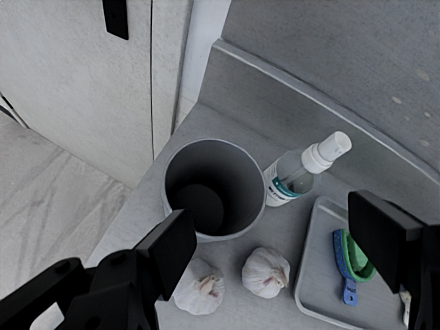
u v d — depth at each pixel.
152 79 0.329
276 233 0.247
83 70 0.404
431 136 0.209
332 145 0.156
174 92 0.329
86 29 0.305
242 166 0.179
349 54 0.188
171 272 0.072
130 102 0.431
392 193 0.285
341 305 0.221
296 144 0.294
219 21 0.221
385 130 0.234
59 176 1.017
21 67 0.509
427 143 0.217
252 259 0.197
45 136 1.049
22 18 0.335
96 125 0.609
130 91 0.400
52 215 0.925
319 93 0.233
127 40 0.296
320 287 0.226
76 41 0.338
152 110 0.401
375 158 0.250
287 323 0.201
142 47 0.297
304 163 0.184
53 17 0.307
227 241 0.228
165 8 0.217
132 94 0.405
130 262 0.055
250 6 0.191
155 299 0.062
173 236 0.078
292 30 0.194
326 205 0.273
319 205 0.275
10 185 0.919
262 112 0.274
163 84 0.324
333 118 0.233
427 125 0.202
